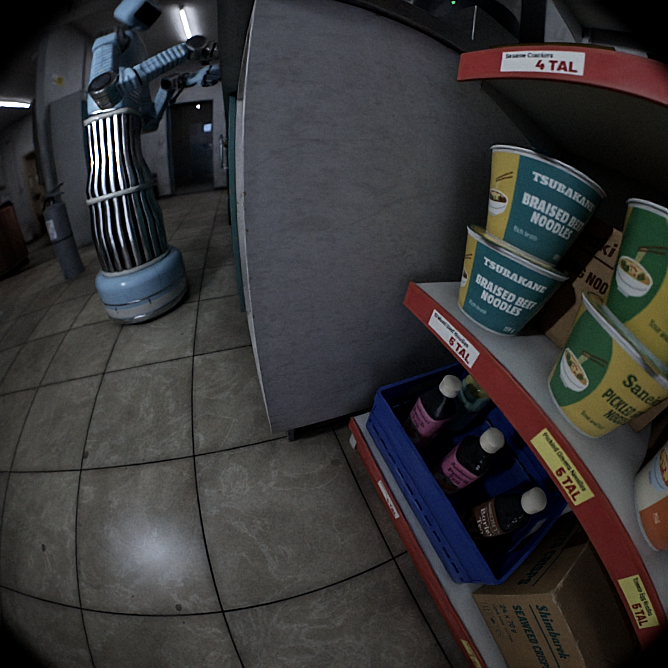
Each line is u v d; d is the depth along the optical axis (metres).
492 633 0.187
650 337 0.090
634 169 0.116
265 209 0.238
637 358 0.096
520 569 0.239
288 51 0.125
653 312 0.084
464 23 0.124
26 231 2.325
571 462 0.143
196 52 0.306
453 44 0.131
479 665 0.144
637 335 0.102
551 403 0.191
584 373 0.150
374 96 0.181
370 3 0.089
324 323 0.384
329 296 0.353
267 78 0.141
